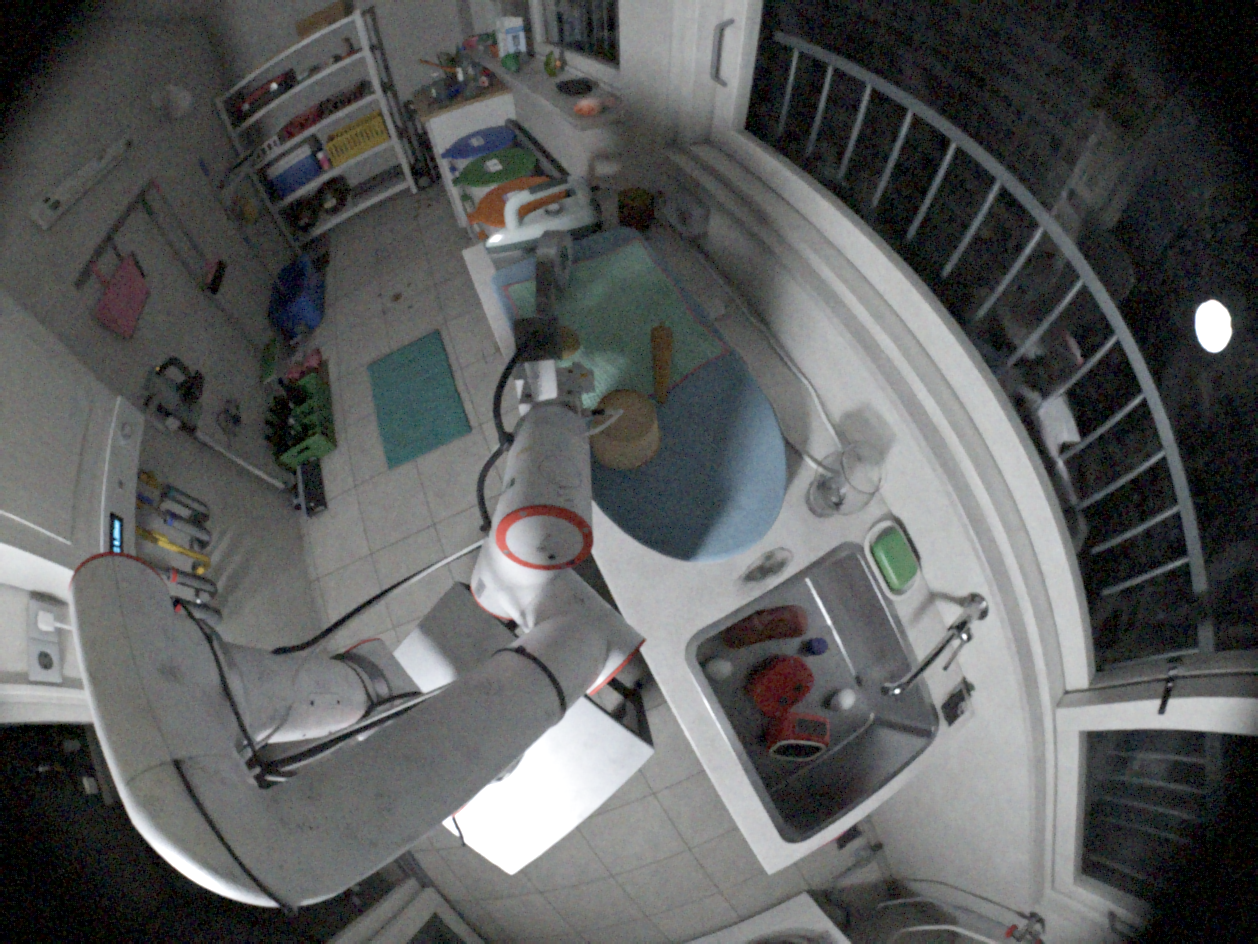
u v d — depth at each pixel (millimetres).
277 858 70
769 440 582
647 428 526
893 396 506
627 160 902
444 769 193
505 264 806
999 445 422
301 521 1490
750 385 616
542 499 322
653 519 545
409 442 1606
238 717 148
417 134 2187
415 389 1702
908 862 680
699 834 1043
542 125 1300
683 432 589
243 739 155
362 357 1793
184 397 740
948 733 453
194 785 62
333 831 114
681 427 592
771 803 448
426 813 165
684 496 556
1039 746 270
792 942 525
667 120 671
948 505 476
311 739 1132
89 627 56
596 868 989
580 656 334
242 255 1408
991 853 273
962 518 442
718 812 1077
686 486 561
